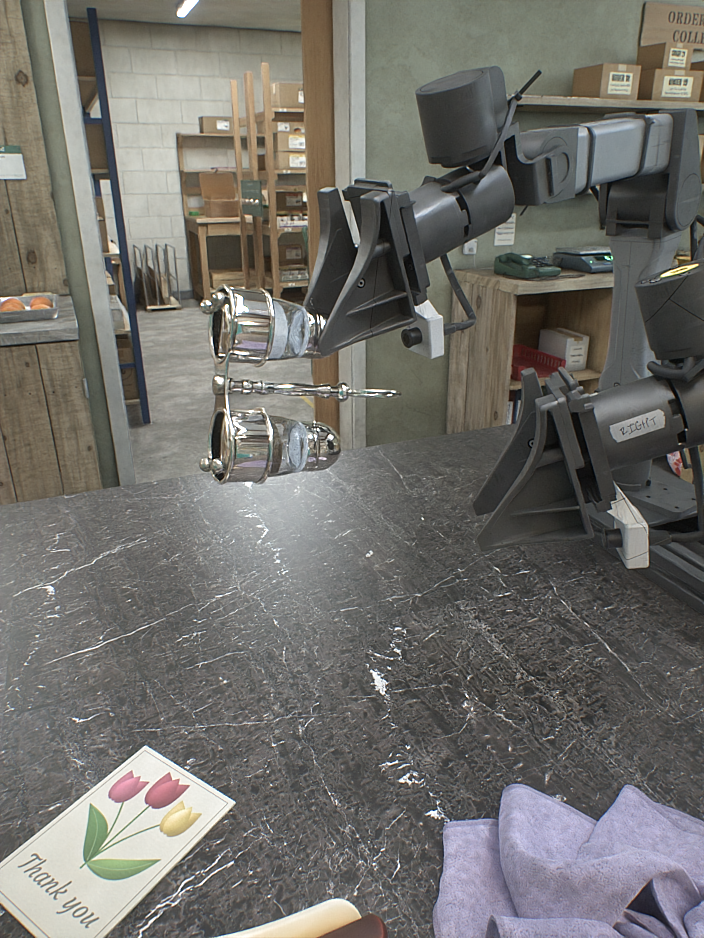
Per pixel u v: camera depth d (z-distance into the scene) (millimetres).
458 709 627
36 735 602
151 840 503
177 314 6990
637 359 833
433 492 1055
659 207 742
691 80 2876
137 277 7505
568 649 704
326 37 2686
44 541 924
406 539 920
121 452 2763
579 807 529
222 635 731
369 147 2716
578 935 404
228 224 7026
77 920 450
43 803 537
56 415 2026
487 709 626
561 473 470
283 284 5282
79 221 2409
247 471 506
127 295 3603
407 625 744
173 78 7001
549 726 607
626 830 500
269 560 873
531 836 484
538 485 476
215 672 677
